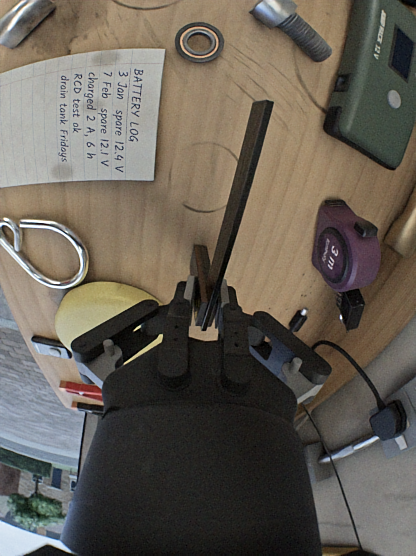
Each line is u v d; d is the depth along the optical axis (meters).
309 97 0.136
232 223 0.117
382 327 0.267
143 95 0.128
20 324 0.266
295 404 0.081
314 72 0.122
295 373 0.103
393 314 0.251
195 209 0.194
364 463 0.236
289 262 0.238
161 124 0.148
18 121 0.120
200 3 0.086
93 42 0.098
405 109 0.106
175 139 0.156
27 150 0.137
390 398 0.214
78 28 0.087
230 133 0.156
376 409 0.230
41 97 0.113
